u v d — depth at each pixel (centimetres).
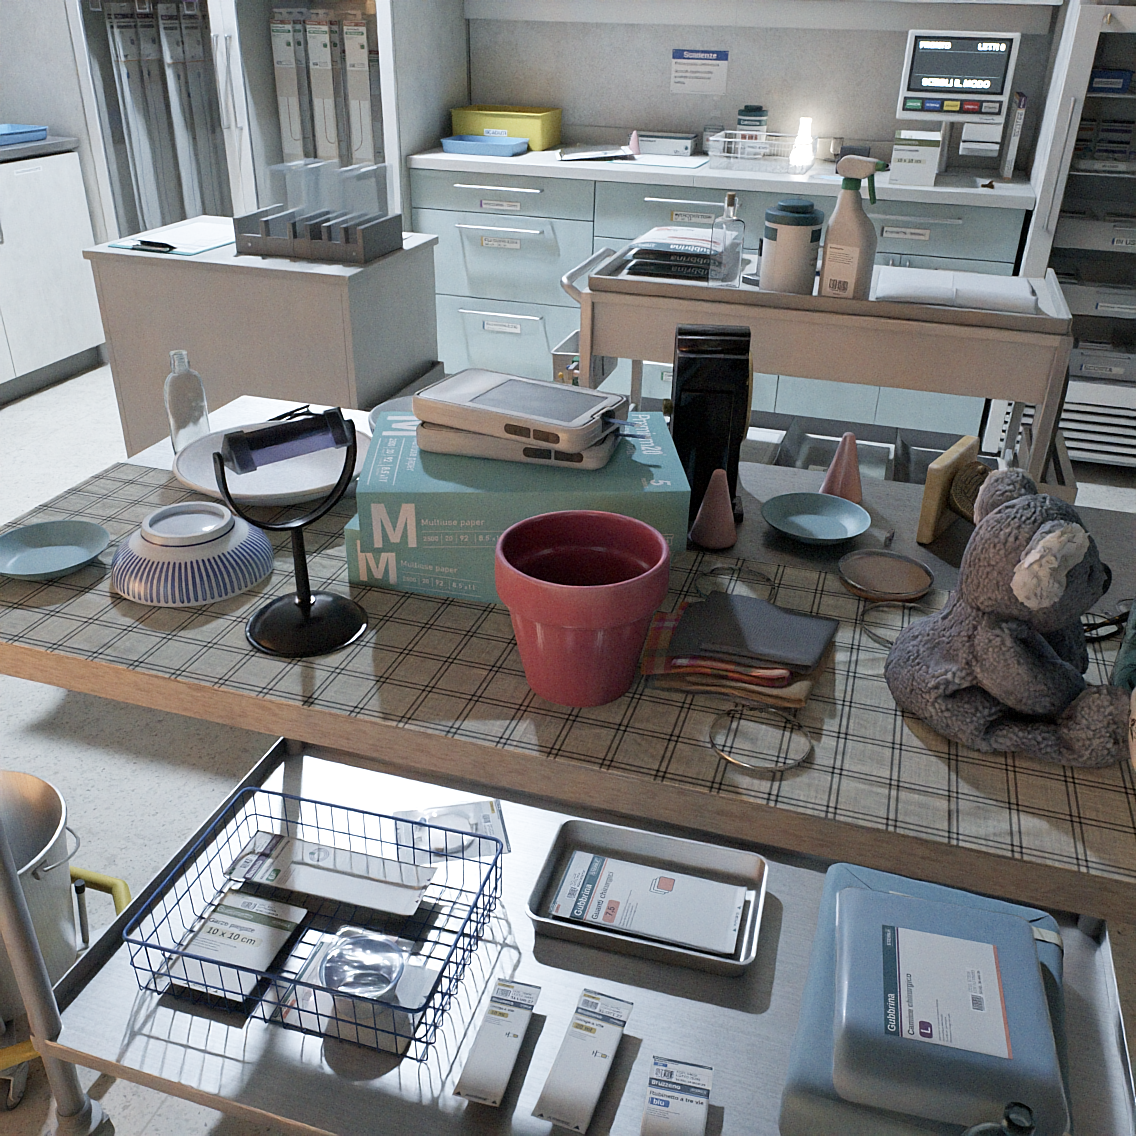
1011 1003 119.6
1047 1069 112.3
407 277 249.0
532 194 378.3
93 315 435.8
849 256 198.1
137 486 124.9
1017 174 371.7
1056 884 73.6
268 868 149.8
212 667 91.9
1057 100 317.2
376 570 103.9
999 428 364.4
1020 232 337.4
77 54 397.7
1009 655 80.0
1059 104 312.7
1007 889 75.0
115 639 95.6
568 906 147.6
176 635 96.4
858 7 370.4
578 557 92.6
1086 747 80.3
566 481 98.2
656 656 94.0
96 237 431.4
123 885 176.2
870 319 196.8
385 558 103.0
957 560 112.6
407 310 251.8
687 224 366.9
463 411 100.2
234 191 403.5
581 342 215.6
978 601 81.9
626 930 144.0
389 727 85.8
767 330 204.5
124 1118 152.2
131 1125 151.2
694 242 223.5
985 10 359.8
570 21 400.3
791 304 201.0
